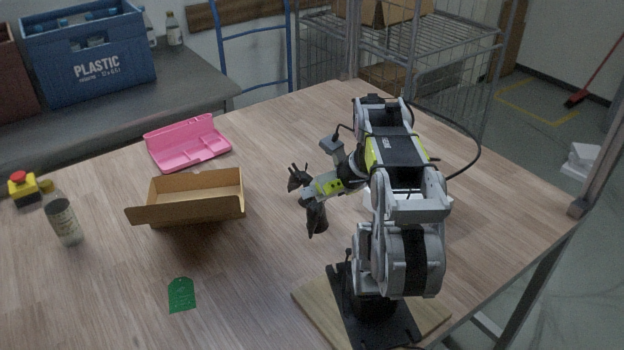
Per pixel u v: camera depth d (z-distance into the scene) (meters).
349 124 1.367
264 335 0.774
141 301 0.833
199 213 0.838
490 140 2.845
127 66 1.495
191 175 1.083
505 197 1.073
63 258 0.923
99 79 1.460
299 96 1.527
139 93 1.509
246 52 2.148
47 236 0.978
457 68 3.437
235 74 2.179
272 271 0.894
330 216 1.026
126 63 1.487
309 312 0.792
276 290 0.855
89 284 0.866
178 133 1.247
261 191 1.104
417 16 1.468
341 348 0.732
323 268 0.899
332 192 0.759
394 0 1.814
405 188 0.530
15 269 0.896
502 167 1.176
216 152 1.214
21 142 1.264
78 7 1.540
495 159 1.207
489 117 3.095
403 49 2.796
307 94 1.539
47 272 0.891
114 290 0.854
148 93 1.507
